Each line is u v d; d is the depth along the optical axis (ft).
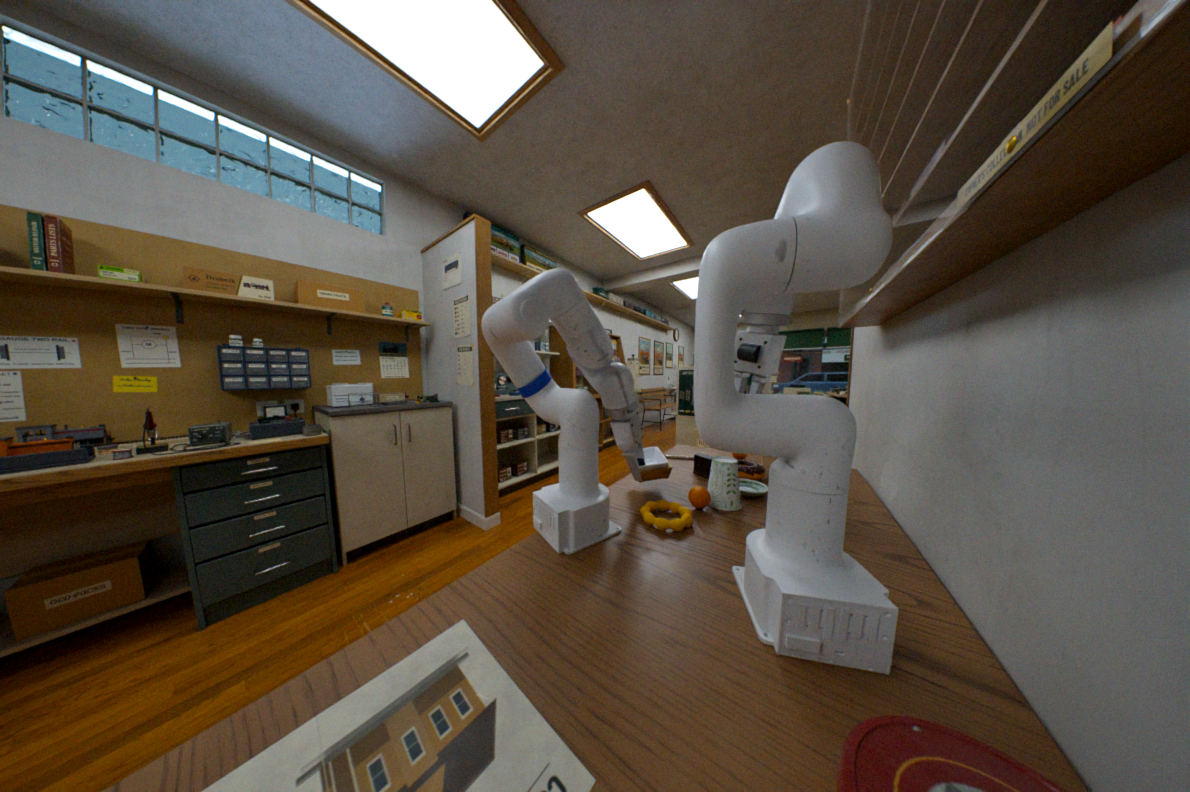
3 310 3.047
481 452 6.127
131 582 3.489
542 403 1.871
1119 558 0.634
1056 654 0.765
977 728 0.727
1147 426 0.597
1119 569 0.632
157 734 2.437
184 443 3.909
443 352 6.854
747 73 4.393
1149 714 0.544
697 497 1.997
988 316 1.155
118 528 3.789
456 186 7.092
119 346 3.762
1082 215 0.760
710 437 1.151
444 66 4.236
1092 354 0.728
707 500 1.991
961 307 1.350
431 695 0.837
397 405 5.524
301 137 5.242
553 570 1.414
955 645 0.971
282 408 4.705
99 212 3.590
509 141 5.735
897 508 1.986
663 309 20.624
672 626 1.087
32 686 2.722
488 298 5.982
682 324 25.097
